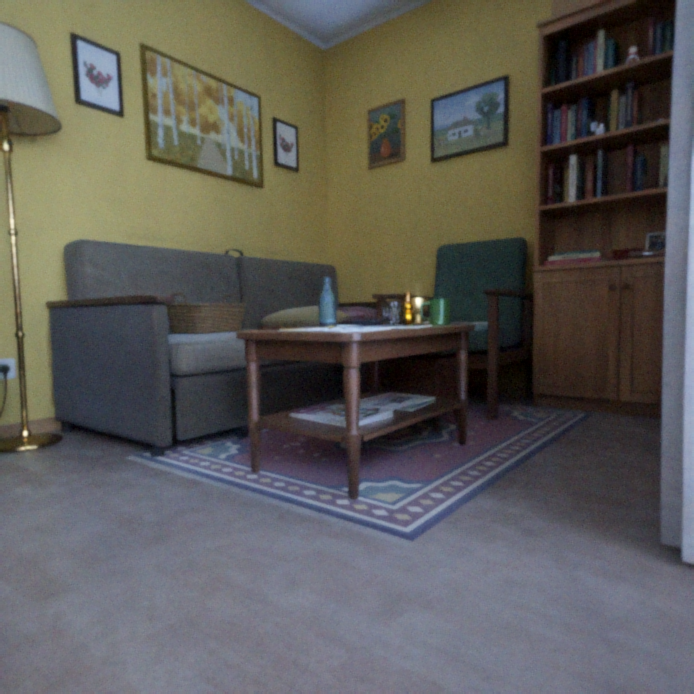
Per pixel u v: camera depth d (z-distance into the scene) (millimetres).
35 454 1939
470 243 3051
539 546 1107
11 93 1880
